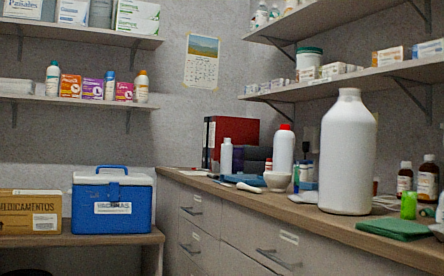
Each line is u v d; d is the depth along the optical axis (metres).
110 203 1.560
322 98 1.556
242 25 2.221
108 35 1.711
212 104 2.147
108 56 1.906
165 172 1.800
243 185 1.133
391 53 0.956
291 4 1.426
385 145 1.233
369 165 0.773
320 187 0.823
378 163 1.259
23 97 1.528
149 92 1.998
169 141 2.047
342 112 0.786
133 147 1.967
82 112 1.857
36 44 1.757
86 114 1.865
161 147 2.029
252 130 1.972
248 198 1.000
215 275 1.211
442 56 0.779
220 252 1.183
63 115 1.819
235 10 2.201
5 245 1.342
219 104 2.165
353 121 0.766
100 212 1.544
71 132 1.836
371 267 0.598
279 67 1.901
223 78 2.173
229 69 2.188
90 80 1.695
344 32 1.447
